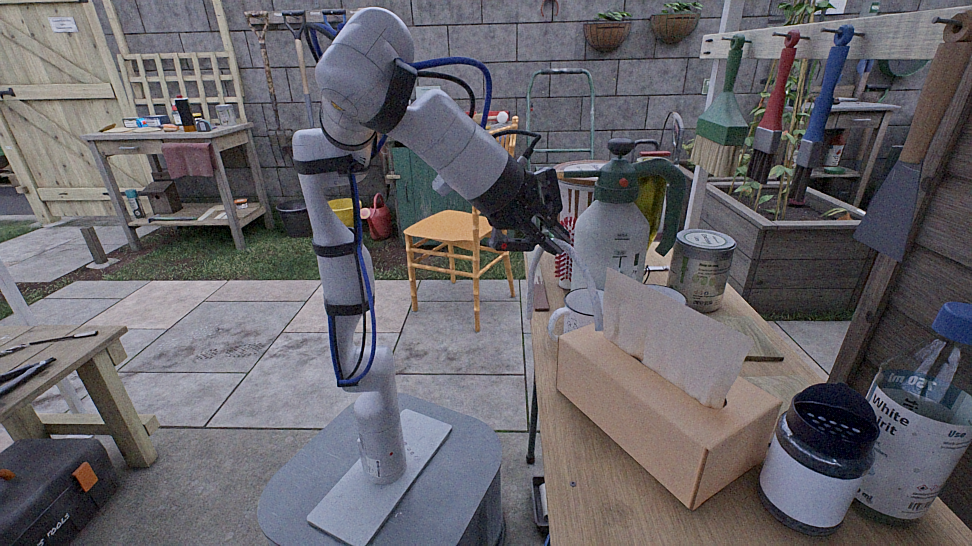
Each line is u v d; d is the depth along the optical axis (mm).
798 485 419
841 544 429
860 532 439
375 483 977
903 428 402
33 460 1194
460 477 998
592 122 2876
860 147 3021
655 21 2743
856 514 457
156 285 2573
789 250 1979
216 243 3129
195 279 2634
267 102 3097
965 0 2686
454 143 460
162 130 2826
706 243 786
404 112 423
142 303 2381
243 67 3001
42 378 1096
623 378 517
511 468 1372
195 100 3035
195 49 2962
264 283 2562
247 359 1910
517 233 3202
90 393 1273
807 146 603
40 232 3449
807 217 2190
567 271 886
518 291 2407
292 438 1502
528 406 1618
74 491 1191
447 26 2851
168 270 2730
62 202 3563
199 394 1712
